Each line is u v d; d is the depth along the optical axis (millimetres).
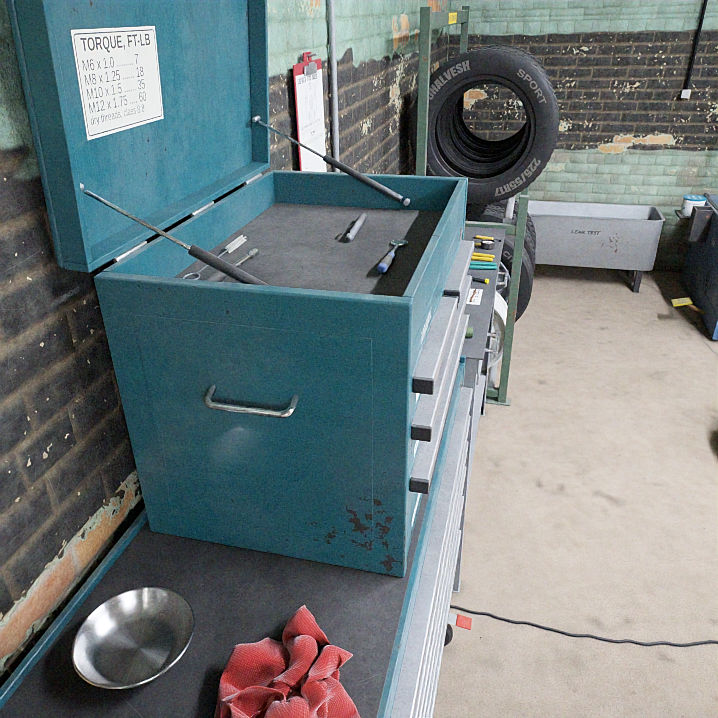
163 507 1027
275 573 980
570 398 3195
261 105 1337
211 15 1123
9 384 815
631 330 3849
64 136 763
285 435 892
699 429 2944
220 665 844
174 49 1026
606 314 4055
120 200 951
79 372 941
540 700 1811
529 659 1924
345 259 1087
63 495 937
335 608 921
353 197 1369
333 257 1097
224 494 977
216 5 1134
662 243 4608
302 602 931
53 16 762
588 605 2093
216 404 856
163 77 1009
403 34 2910
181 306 835
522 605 2097
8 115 767
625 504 2511
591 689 1838
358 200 1369
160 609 901
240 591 951
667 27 4006
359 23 2192
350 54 2124
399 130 3055
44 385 874
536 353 3616
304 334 806
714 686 1842
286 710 731
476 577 2202
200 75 1119
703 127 4207
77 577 996
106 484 1042
